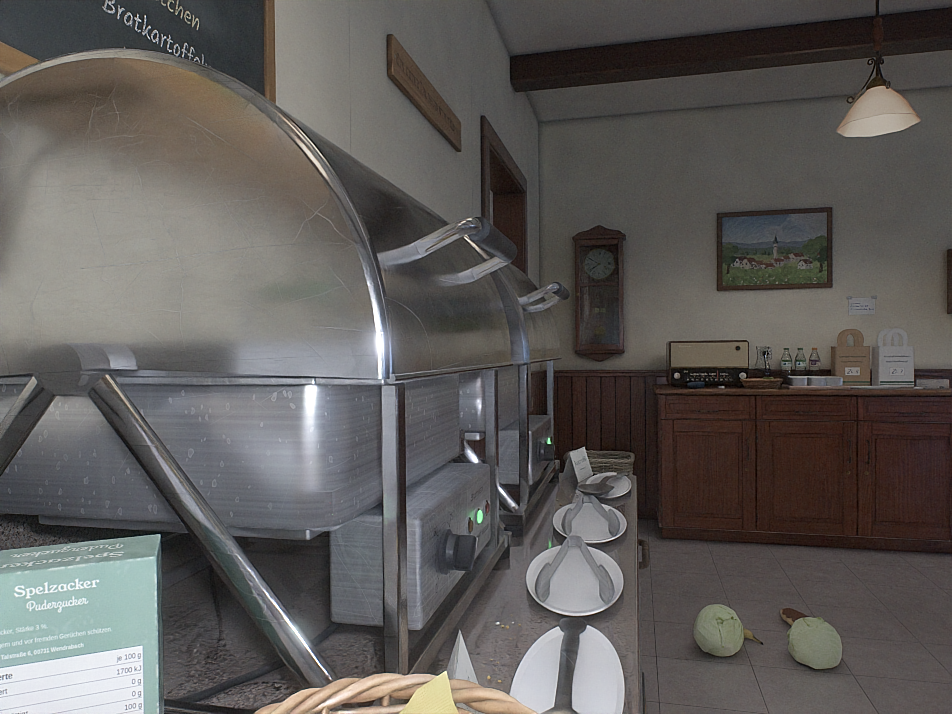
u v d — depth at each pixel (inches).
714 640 96.04
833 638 92.92
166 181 16.37
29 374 18.21
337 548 18.83
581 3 119.32
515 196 153.52
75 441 18.28
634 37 132.57
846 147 164.39
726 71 135.90
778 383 151.68
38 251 17.27
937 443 142.86
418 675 13.48
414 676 13.45
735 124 170.14
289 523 16.85
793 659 96.47
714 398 152.94
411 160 78.20
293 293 15.64
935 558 141.62
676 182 173.65
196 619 23.88
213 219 16.09
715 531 155.63
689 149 172.78
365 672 19.83
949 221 159.57
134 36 34.39
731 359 159.64
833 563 138.98
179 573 28.86
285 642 15.03
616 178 177.10
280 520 16.90
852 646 100.48
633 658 20.58
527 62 139.36
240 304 15.96
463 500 22.78
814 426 148.24
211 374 16.93
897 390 143.89
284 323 15.71
